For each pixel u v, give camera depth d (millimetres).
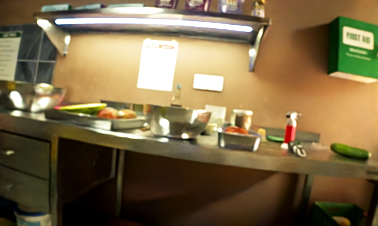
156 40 1410
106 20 1236
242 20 1008
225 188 1370
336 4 1279
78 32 1471
